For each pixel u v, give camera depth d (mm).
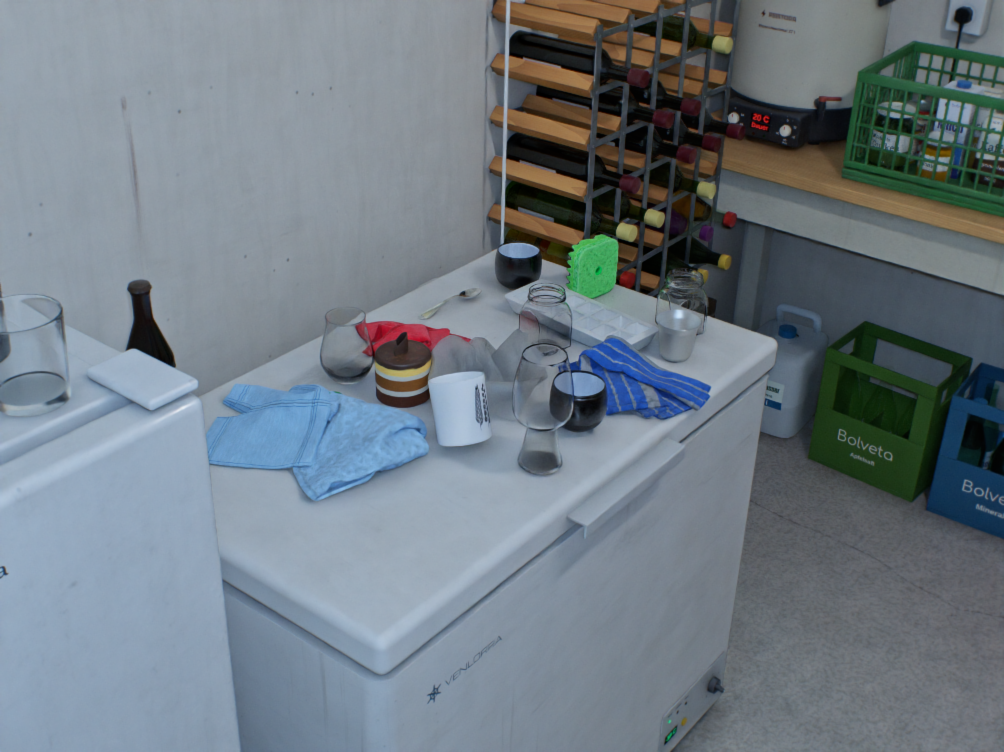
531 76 2378
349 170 2221
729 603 2389
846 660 2688
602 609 1929
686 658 2300
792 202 2874
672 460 1860
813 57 2842
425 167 2386
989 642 2749
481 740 1748
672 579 2118
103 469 1150
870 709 2563
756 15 2876
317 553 1600
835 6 2784
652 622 2110
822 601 2856
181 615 1299
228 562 1603
